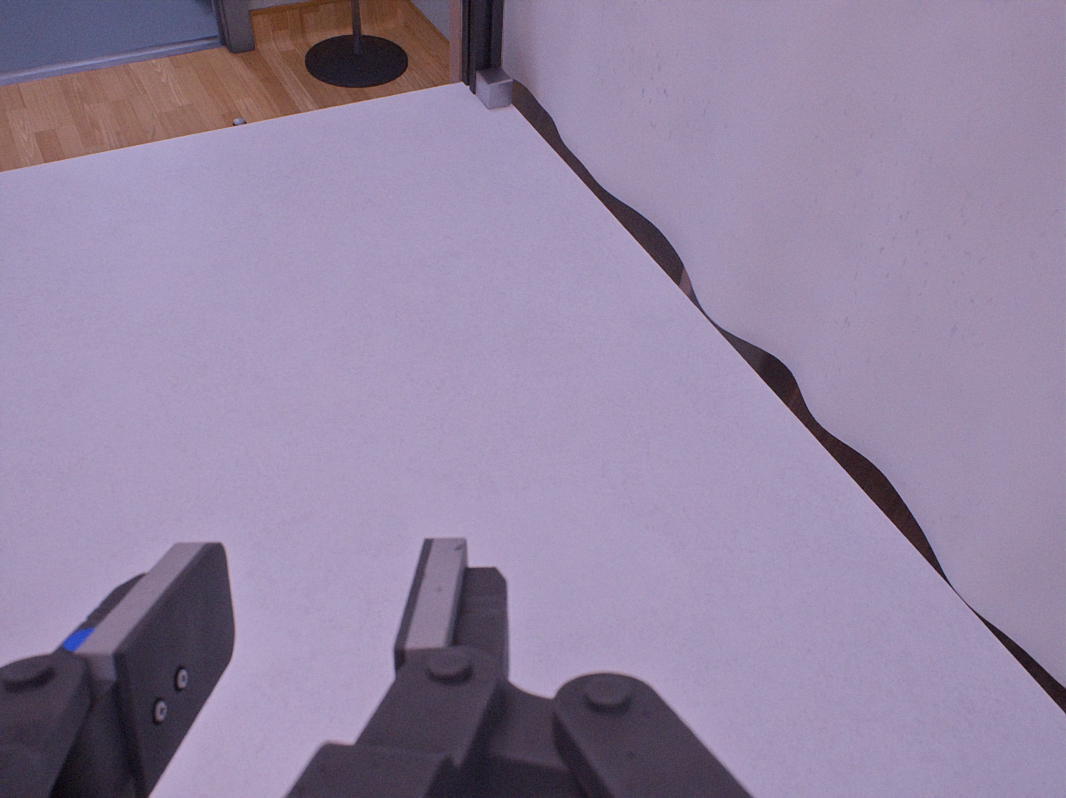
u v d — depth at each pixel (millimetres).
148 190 1015
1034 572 659
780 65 733
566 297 941
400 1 2739
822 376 825
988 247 633
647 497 774
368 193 1039
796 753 633
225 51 2629
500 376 858
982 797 621
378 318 900
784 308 861
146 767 118
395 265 957
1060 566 640
